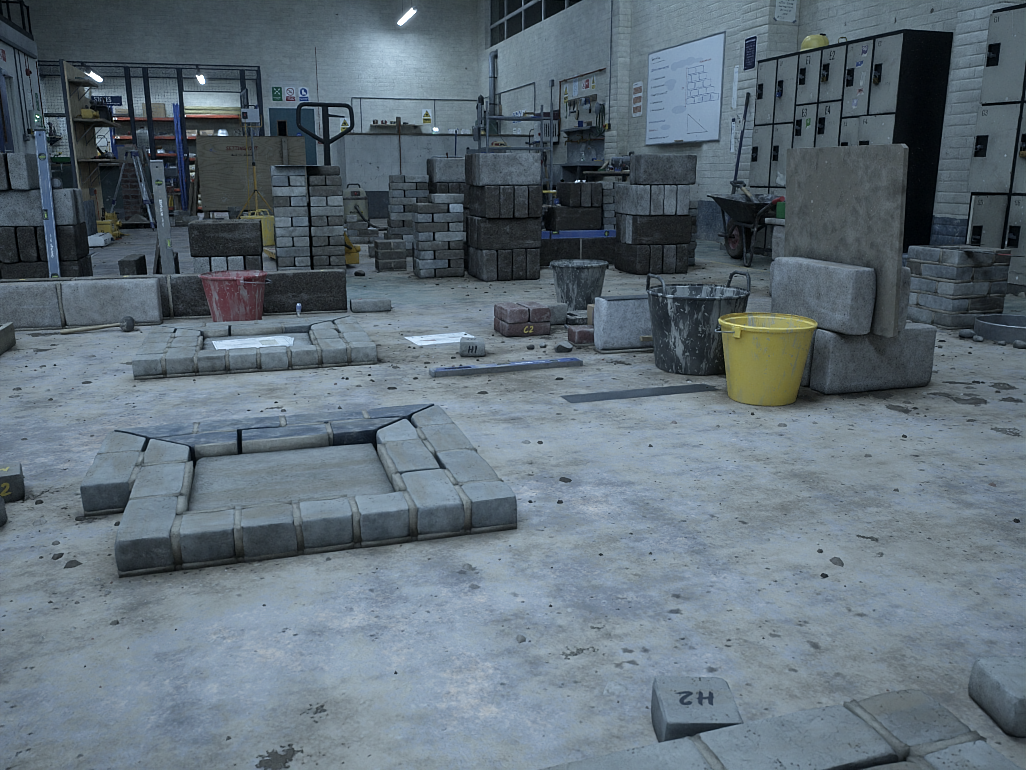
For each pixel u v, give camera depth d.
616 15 10.863
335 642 1.352
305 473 1.985
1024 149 5.036
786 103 7.201
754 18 7.732
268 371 3.209
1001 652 1.315
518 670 1.275
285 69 16.846
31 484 2.040
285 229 5.530
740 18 8.500
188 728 1.139
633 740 1.116
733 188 8.074
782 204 5.005
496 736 1.124
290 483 1.921
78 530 1.776
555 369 3.234
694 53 9.385
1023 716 1.099
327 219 5.627
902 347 2.890
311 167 5.585
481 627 1.396
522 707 1.186
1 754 1.084
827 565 1.613
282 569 1.602
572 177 12.182
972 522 1.809
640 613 1.440
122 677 1.255
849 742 0.994
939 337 3.858
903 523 1.806
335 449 2.157
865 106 6.286
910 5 6.340
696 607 1.459
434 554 1.665
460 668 1.280
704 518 1.836
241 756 1.085
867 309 2.731
